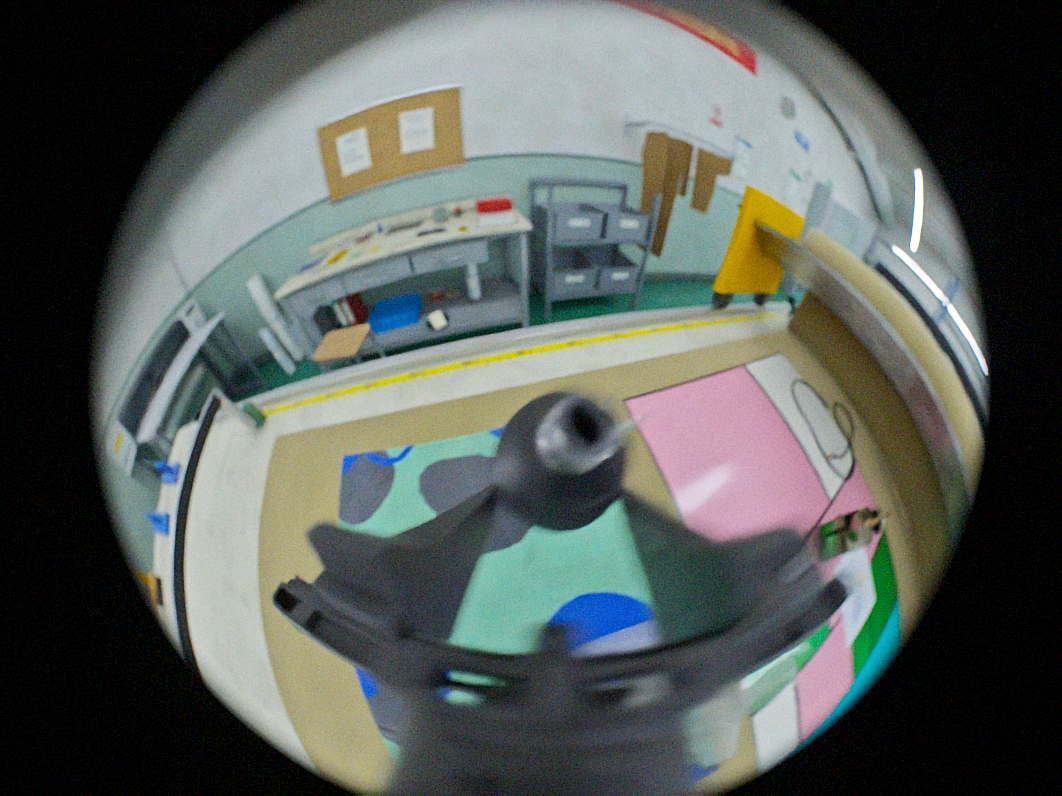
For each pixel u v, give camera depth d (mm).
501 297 1806
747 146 1281
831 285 256
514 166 1388
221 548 146
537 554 254
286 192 871
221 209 565
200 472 221
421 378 432
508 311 1684
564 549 257
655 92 979
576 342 493
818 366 467
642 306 2121
